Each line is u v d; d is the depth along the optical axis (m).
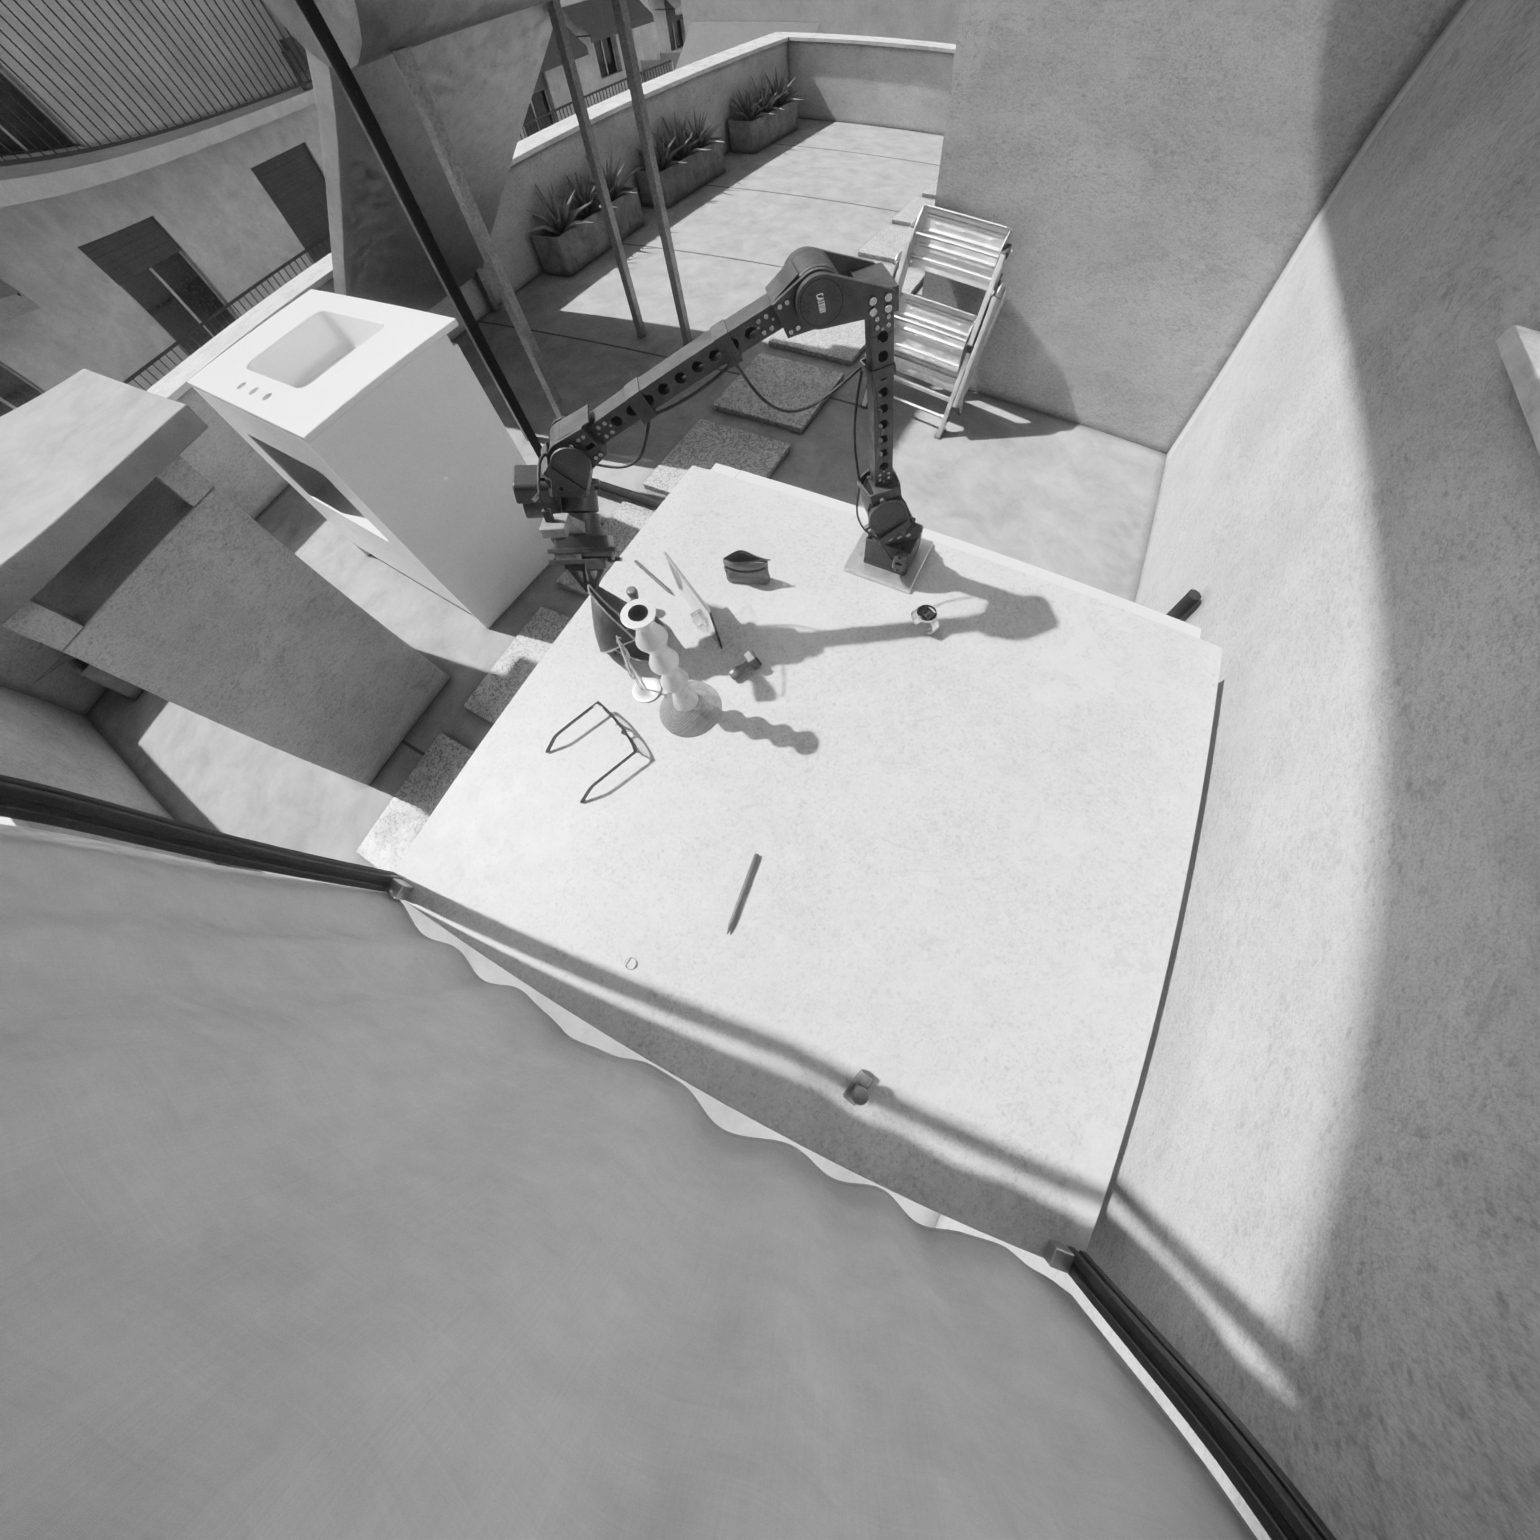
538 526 1.913
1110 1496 0.259
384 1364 0.175
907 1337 0.363
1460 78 0.829
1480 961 0.370
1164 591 1.623
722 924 0.801
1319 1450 0.306
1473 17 0.881
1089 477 2.168
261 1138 0.268
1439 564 0.574
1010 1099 0.693
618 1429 0.212
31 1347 0.146
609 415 0.644
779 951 0.784
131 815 0.432
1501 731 0.428
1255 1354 0.376
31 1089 0.197
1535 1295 0.257
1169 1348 0.406
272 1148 0.267
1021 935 0.782
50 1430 0.133
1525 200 0.583
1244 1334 0.396
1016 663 0.971
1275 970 0.614
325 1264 0.211
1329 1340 0.332
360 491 1.295
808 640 1.002
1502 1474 0.250
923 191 3.461
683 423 2.369
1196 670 0.956
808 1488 0.207
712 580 1.067
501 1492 0.160
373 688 1.567
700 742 0.924
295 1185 0.254
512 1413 0.190
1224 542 1.300
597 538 0.763
